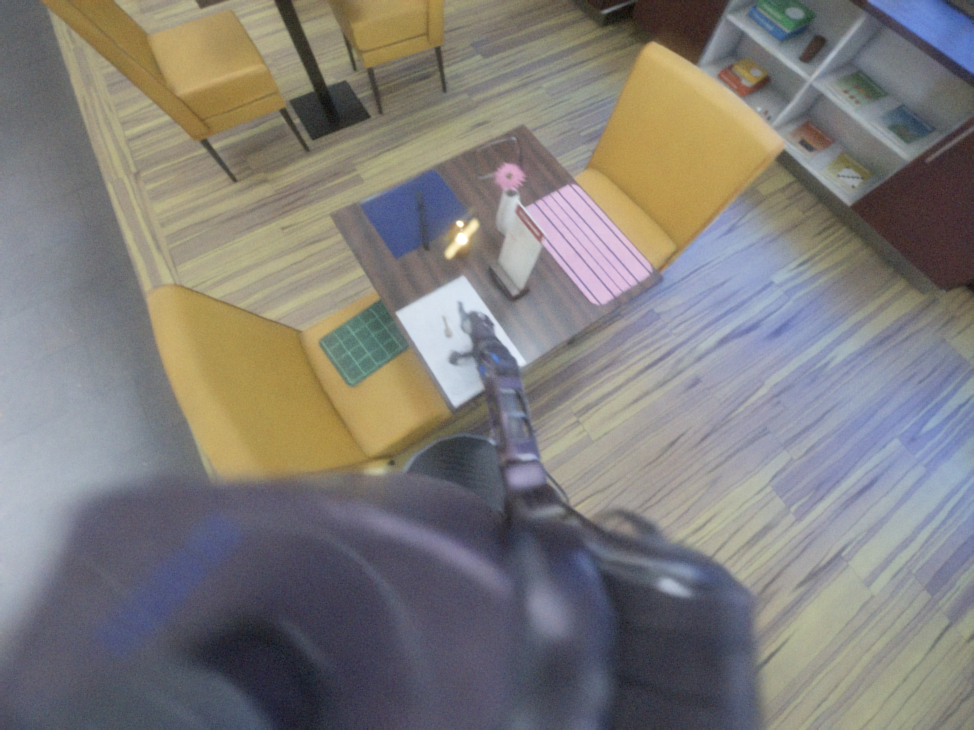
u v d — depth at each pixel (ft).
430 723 0.328
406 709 0.331
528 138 3.474
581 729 0.385
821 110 6.434
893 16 4.495
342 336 3.720
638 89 3.681
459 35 7.692
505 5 8.087
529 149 3.428
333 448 2.981
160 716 0.221
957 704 4.072
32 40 7.335
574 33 7.827
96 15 4.220
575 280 2.956
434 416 3.560
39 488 4.550
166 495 0.385
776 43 5.875
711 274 5.893
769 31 5.877
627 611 0.453
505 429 1.725
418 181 3.250
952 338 5.644
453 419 5.000
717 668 0.414
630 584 0.464
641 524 0.596
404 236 3.052
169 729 0.217
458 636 0.351
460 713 0.331
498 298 2.897
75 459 4.679
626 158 4.211
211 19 5.343
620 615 0.457
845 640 4.263
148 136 6.530
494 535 0.542
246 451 2.150
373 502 0.411
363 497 0.428
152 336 5.268
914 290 5.916
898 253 5.897
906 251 5.594
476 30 7.764
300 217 6.027
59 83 6.932
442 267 2.976
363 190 6.248
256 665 0.301
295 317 5.432
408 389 3.567
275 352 3.207
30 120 6.598
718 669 0.414
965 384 5.392
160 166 6.307
